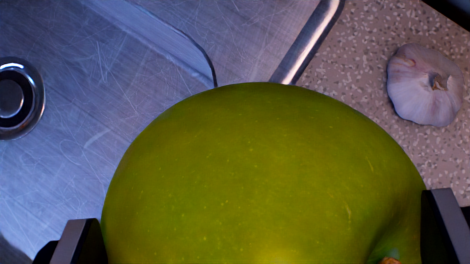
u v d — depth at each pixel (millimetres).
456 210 156
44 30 747
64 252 161
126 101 729
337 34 533
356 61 529
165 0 551
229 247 154
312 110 172
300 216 153
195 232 158
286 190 155
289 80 532
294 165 158
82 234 167
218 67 542
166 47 698
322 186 156
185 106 189
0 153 746
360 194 158
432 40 522
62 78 740
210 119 175
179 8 549
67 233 168
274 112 171
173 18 549
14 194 741
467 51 518
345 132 167
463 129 515
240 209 156
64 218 731
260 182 157
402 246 176
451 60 519
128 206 176
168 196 166
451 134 516
